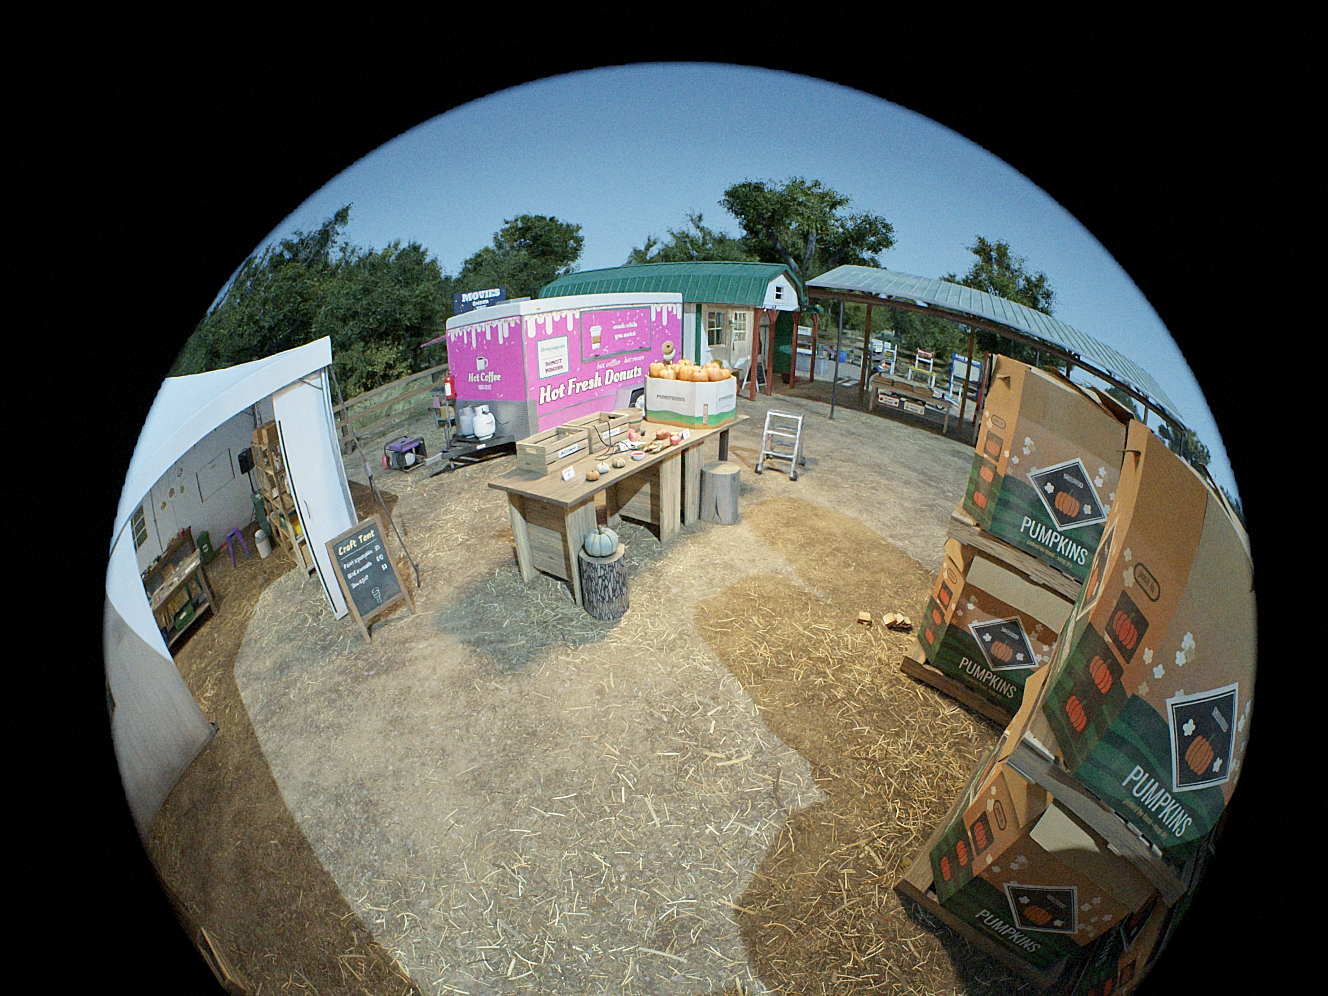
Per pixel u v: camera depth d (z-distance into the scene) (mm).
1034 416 1640
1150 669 699
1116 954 874
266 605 3609
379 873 1848
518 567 3946
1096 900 951
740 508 4808
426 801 2226
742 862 2066
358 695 2773
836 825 2198
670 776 2443
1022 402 1646
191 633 3240
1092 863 950
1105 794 896
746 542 4269
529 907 1847
